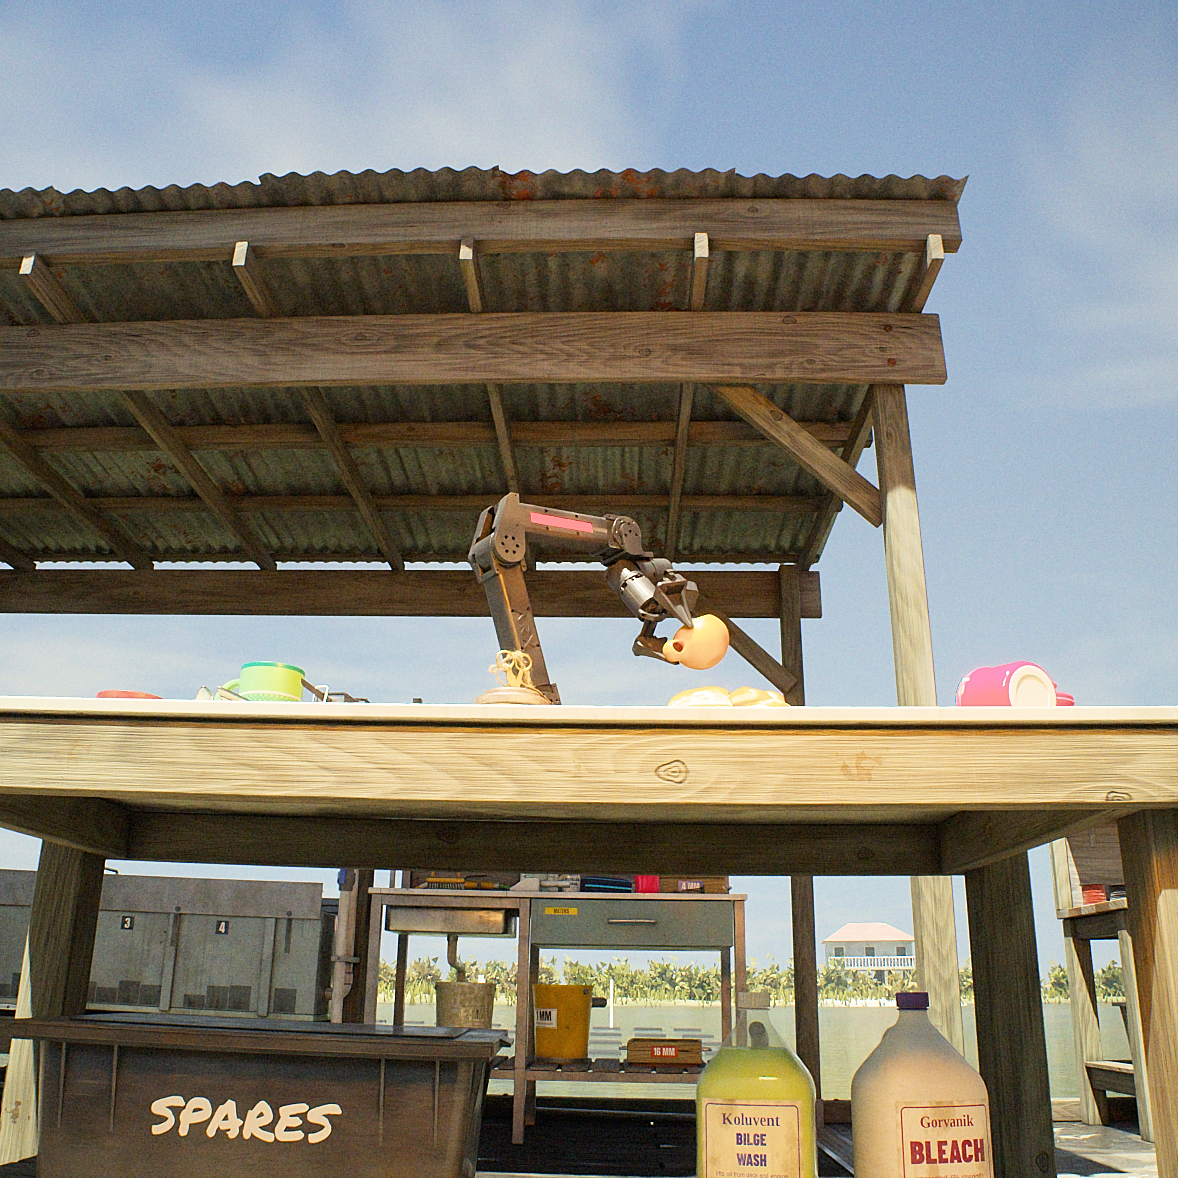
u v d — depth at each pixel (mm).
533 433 4304
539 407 4245
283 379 3274
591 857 1893
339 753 1215
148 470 4791
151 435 4110
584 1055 4057
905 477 3110
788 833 1891
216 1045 1283
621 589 1842
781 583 5187
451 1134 1282
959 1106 1237
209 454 4632
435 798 1192
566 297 3630
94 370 3322
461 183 3132
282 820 1938
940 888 2707
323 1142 1277
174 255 3209
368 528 5268
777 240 3104
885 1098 1250
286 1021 1580
